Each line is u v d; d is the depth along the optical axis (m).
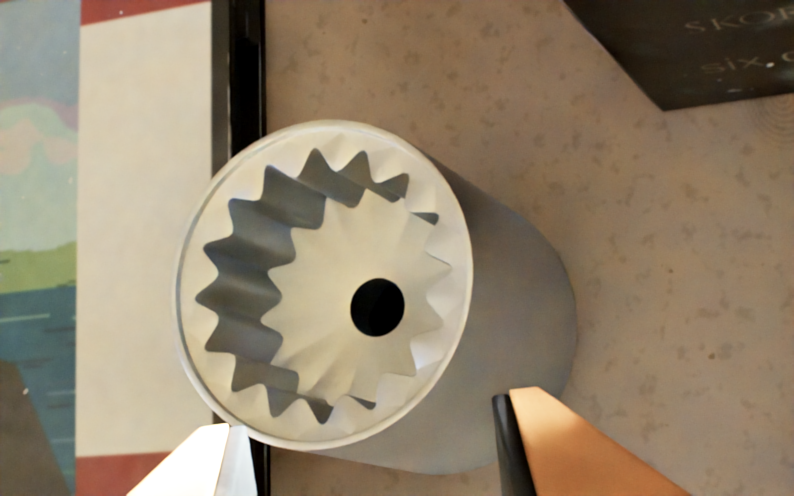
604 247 0.267
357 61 0.291
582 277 0.268
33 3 0.306
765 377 0.253
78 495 0.286
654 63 0.241
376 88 0.289
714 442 0.255
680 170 0.263
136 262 0.288
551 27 0.276
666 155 0.265
